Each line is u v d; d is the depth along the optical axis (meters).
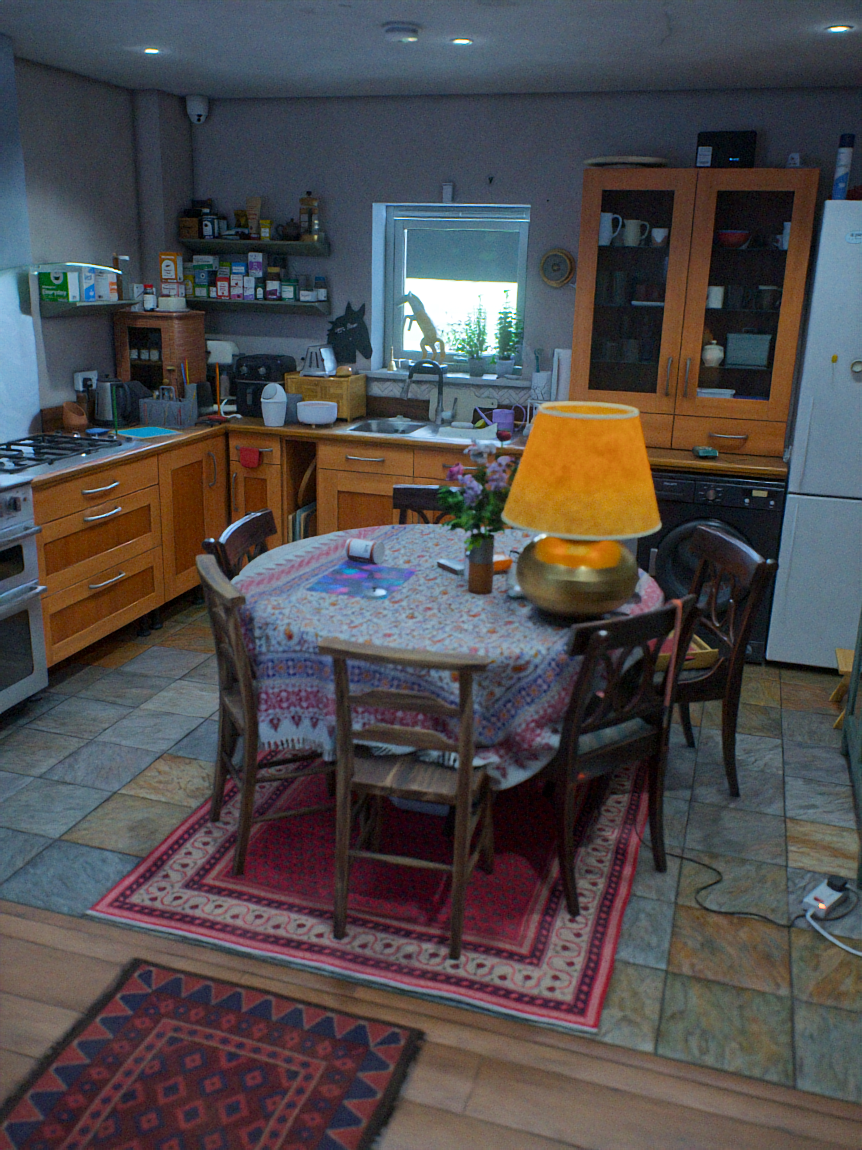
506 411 5.206
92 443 4.409
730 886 3.002
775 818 3.381
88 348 5.035
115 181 5.094
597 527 2.670
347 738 2.580
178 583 4.918
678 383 4.718
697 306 4.604
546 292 5.117
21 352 4.575
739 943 2.750
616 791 3.512
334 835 3.196
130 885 2.916
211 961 2.621
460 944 2.641
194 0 3.287
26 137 4.461
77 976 2.554
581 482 2.670
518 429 5.240
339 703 2.539
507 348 5.305
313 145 5.266
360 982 2.561
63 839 3.145
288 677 2.845
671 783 3.589
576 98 4.835
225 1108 2.166
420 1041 2.373
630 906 2.896
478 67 4.279
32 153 4.508
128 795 3.409
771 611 4.604
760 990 2.575
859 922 2.854
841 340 4.183
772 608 4.568
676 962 2.669
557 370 5.017
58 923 2.752
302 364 5.601
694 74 4.303
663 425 4.789
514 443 4.847
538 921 2.808
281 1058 2.305
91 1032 2.366
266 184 5.395
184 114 5.354
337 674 2.497
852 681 3.718
